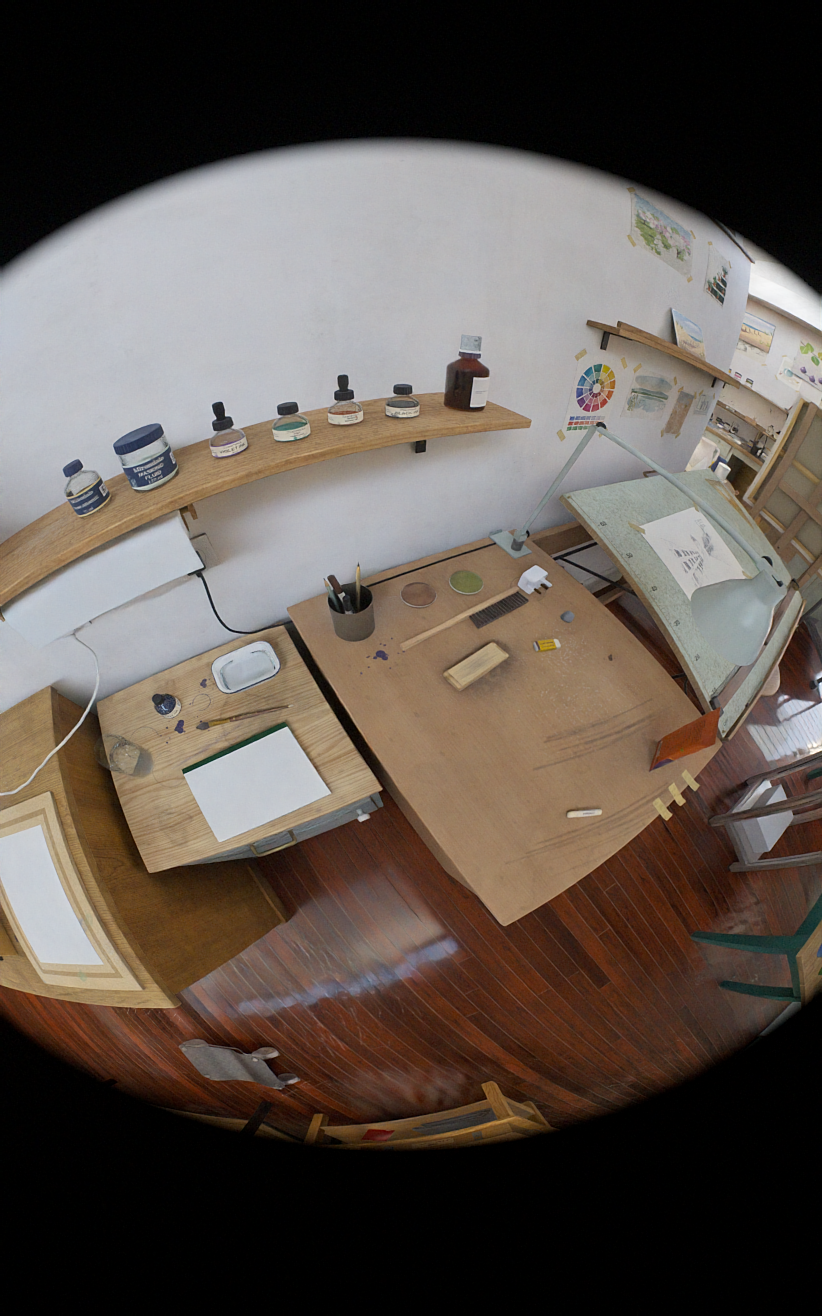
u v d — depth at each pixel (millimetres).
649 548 741
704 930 760
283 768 618
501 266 277
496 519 912
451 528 863
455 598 799
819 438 574
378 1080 425
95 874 370
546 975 789
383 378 448
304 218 136
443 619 767
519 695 671
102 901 334
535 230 188
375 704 662
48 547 292
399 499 706
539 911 973
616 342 480
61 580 338
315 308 295
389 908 1008
